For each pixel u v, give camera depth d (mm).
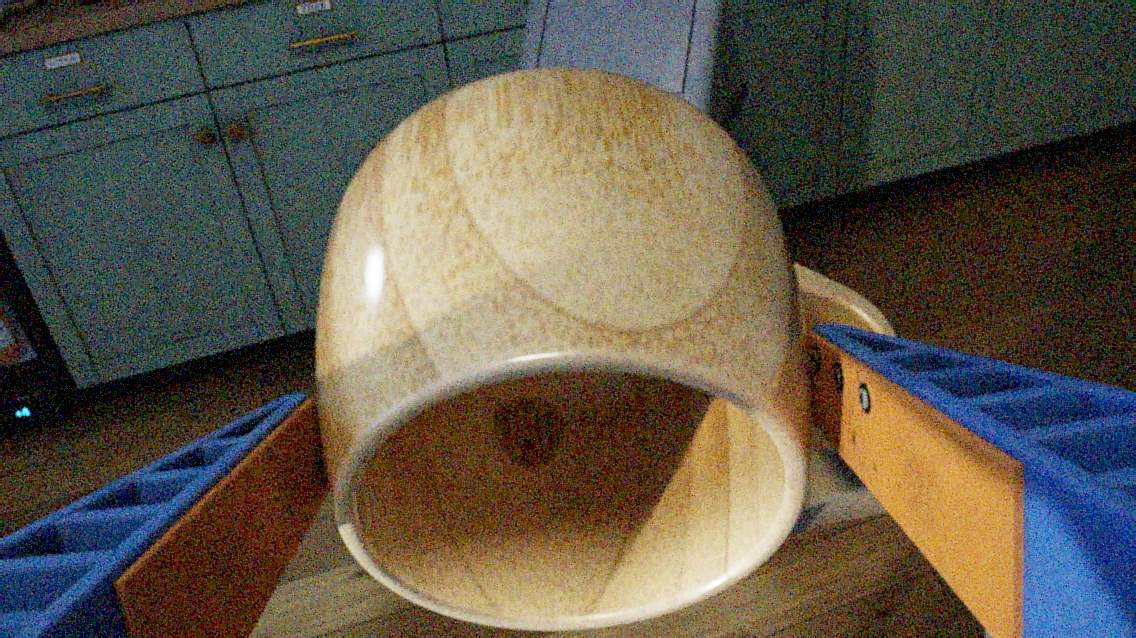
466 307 114
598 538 171
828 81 2156
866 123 2266
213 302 1937
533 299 112
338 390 125
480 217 122
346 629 1435
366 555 136
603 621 155
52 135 1643
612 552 167
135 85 1656
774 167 2243
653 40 1418
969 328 1958
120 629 76
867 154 2319
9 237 1711
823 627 1348
